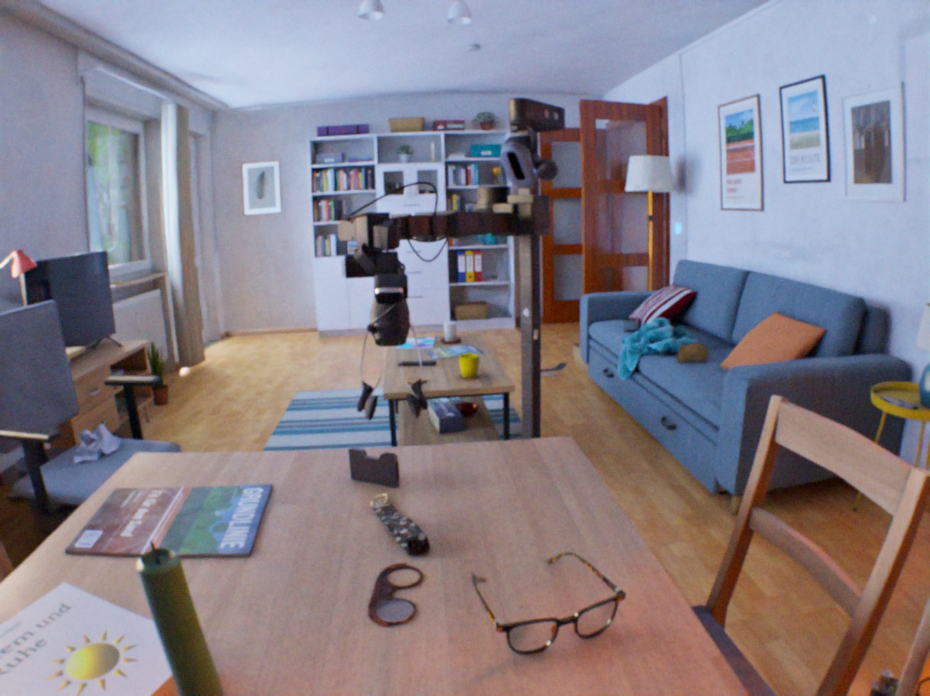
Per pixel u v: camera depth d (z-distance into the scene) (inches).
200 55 142.17
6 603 21.15
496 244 231.25
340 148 226.78
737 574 36.97
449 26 139.34
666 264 182.20
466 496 33.92
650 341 119.29
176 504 32.16
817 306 89.99
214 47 137.20
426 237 45.70
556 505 32.32
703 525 81.09
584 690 18.18
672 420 102.65
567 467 37.28
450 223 46.60
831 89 91.87
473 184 223.23
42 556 25.32
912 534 22.46
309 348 211.13
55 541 26.96
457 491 34.60
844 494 83.82
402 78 196.32
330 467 38.38
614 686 18.20
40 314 65.98
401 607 23.64
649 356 115.43
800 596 60.68
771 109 114.18
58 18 93.87
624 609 22.64
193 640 7.60
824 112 94.68
